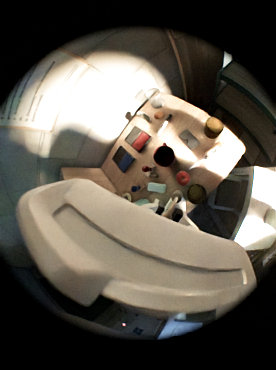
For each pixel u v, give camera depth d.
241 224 0.241
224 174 0.293
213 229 0.995
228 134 0.255
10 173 0.140
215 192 0.879
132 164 0.511
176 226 0.060
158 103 0.395
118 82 0.253
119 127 0.503
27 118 0.107
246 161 0.612
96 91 0.240
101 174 0.594
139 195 0.506
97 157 0.572
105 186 0.534
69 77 0.114
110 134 0.501
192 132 0.344
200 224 1.103
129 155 0.499
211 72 0.272
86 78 0.163
